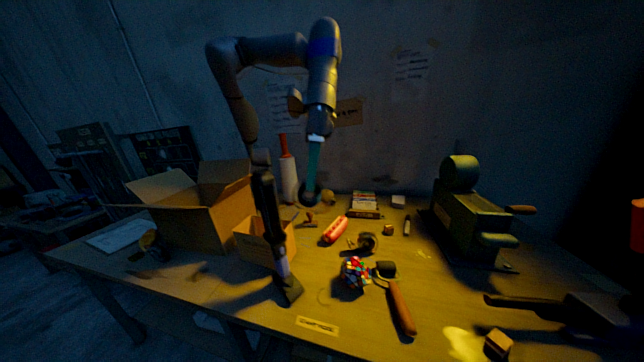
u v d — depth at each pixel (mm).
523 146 680
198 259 603
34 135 1863
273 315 396
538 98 617
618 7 498
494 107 662
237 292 463
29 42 1315
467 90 666
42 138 1797
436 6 606
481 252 449
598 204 643
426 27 633
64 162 1503
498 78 628
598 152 624
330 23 345
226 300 444
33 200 1531
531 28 561
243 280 498
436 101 708
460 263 463
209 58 457
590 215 665
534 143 667
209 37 887
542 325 325
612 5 500
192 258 612
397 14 643
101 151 1026
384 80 734
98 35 1094
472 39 610
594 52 542
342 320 370
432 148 777
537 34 562
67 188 2134
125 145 1448
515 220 615
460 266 461
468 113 692
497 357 291
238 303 433
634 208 234
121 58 1110
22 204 2942
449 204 550
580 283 389
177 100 1104
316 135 346
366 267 425
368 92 768
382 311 379
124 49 1076
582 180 666
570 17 530
